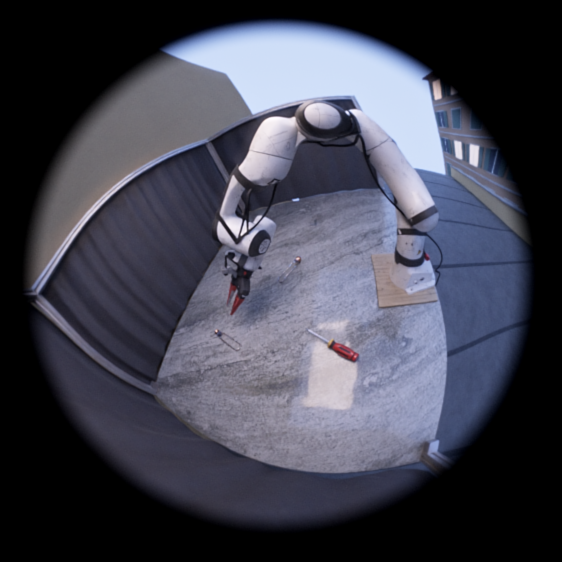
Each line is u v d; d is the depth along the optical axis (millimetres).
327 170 1132
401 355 392
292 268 840
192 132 914
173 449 166
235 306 618
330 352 509
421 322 420
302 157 1093
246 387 517
